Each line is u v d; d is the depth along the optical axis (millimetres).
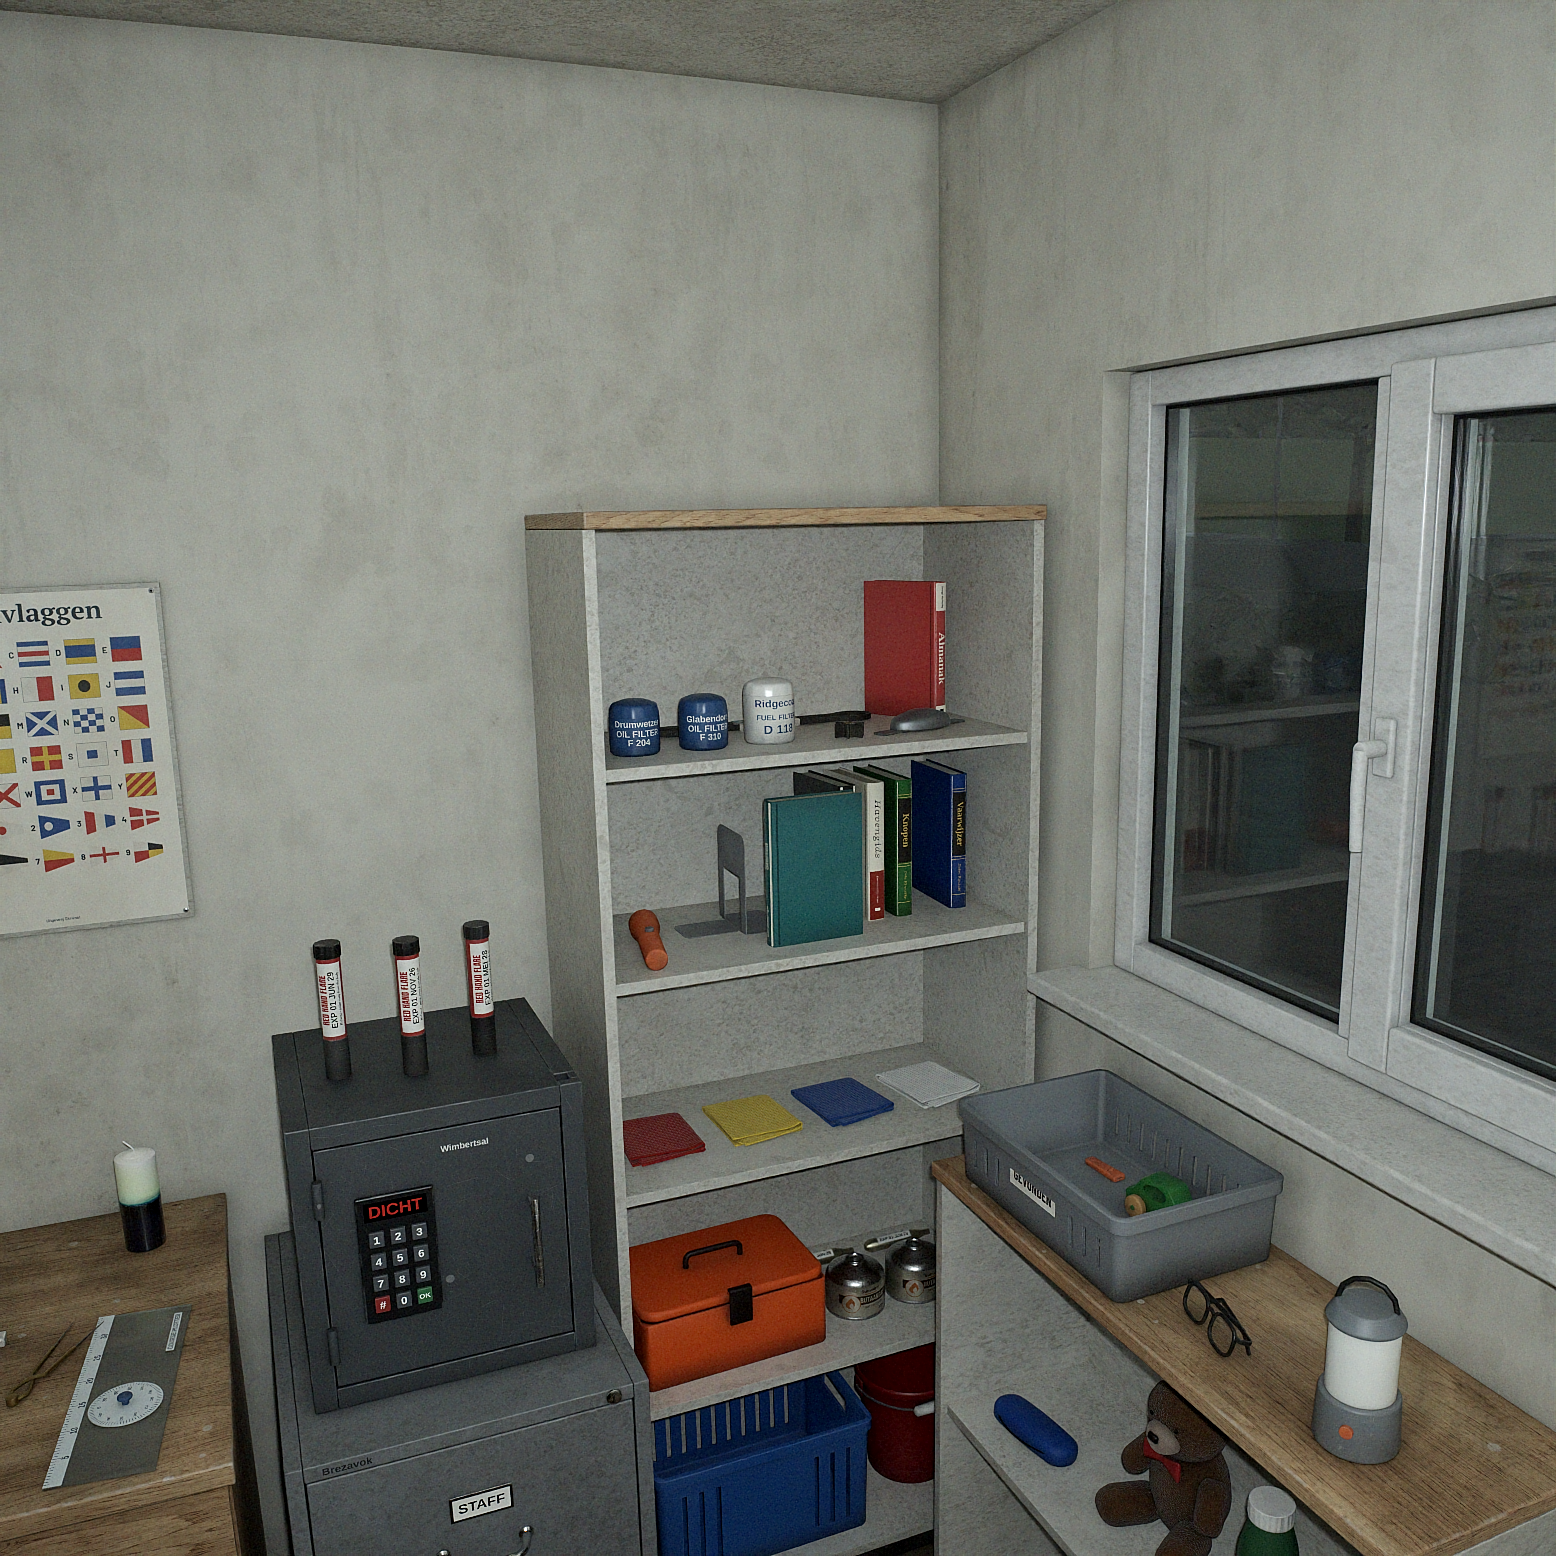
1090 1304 1665
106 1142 2056
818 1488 2299
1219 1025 1881
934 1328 2312
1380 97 1446
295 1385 1787
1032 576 2104
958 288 2295
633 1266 2270
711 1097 2371
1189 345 1773
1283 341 1627
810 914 2128
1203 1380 1499
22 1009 1977
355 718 2095
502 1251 1788
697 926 2228
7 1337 1746
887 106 2260
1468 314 1409
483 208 2037
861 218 2277
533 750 2215
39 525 1878
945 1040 2518
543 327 2103
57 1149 2030
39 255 1819
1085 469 2012
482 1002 1866
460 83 1992
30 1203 2027
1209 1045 1812
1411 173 1420
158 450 1921
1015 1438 2026
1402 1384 1479
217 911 2063
